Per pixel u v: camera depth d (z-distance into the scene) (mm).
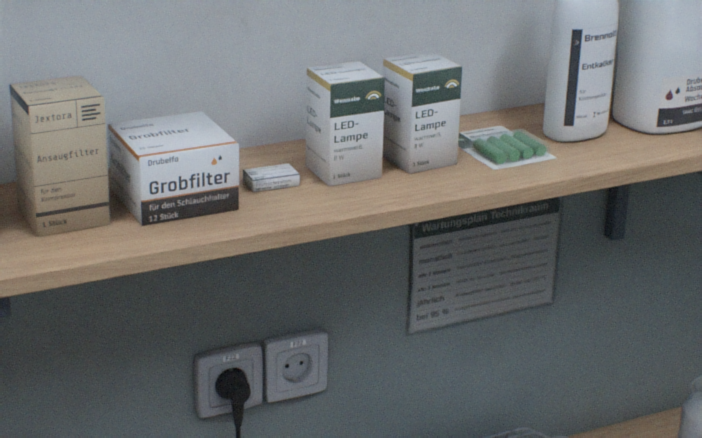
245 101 1587
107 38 1489
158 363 1665
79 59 1484
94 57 1491
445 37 1670
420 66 1524
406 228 1748
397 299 1783
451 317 1829
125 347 1637
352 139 1498
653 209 1915
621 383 2011
